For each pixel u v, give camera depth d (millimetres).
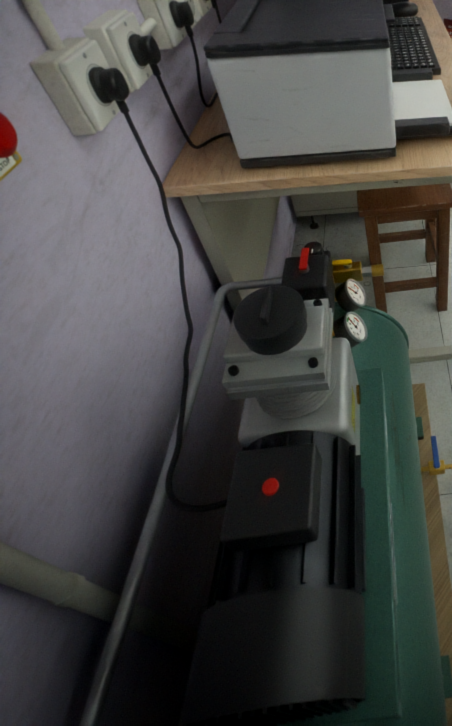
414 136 841
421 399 1156
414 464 738
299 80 689
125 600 478
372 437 650
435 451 964
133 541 612
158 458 688
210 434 877
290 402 511
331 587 417
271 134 742
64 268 527
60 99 530
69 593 464
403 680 510
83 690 507
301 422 526
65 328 520
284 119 728
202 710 346
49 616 469
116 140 652
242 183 764
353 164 795
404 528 634
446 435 1197
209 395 888
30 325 472
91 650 523
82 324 549
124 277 642
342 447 523
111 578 564
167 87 825
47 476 478
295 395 498
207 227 840
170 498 440
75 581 472
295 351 475
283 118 726
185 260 837
